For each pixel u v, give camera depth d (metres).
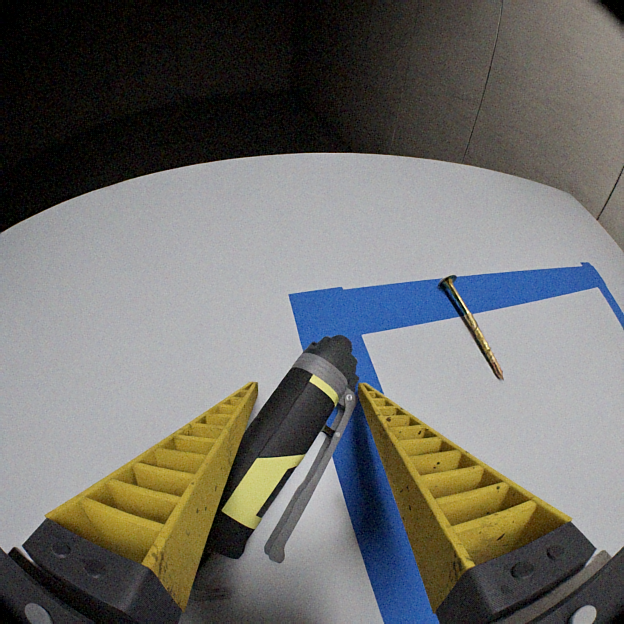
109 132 2.733
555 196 0.433
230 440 0.091
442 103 0.964
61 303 0.181
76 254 0.217
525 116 0.594
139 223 0.246
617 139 0.302
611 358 0.190
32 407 0.126
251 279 0.209
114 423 0.136
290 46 3.144
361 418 0.154
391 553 0.109
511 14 0.357
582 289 0.248
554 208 0.384
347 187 0.302
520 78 0.526
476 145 0.874
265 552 0.105
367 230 0.255
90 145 2.462
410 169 0.356
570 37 0.223
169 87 3.186
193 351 0.170
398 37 1.019
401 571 0.102
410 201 0.297
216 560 0.086
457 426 0.153
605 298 0.248
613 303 0.246
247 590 0.092
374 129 1.641
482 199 0.333
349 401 0.148
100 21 1.485
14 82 1.247
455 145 0.991
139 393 0.149
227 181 0.297
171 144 2.121
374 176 0.327
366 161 0.355
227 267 0.215
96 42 1.821
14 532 0.062
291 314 0.193
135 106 3.214
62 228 0.244
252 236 0.238
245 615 0.082
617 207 0.393
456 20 0.607
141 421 0.140
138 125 2.738
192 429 0.091
